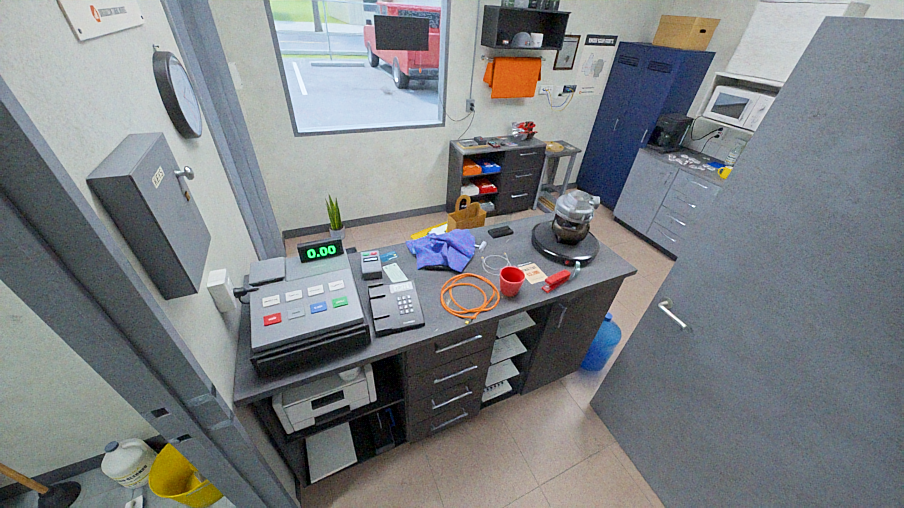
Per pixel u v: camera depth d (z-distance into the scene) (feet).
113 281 1.930
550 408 6.662
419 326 4.045
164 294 2.370
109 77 2.298
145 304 2.086
